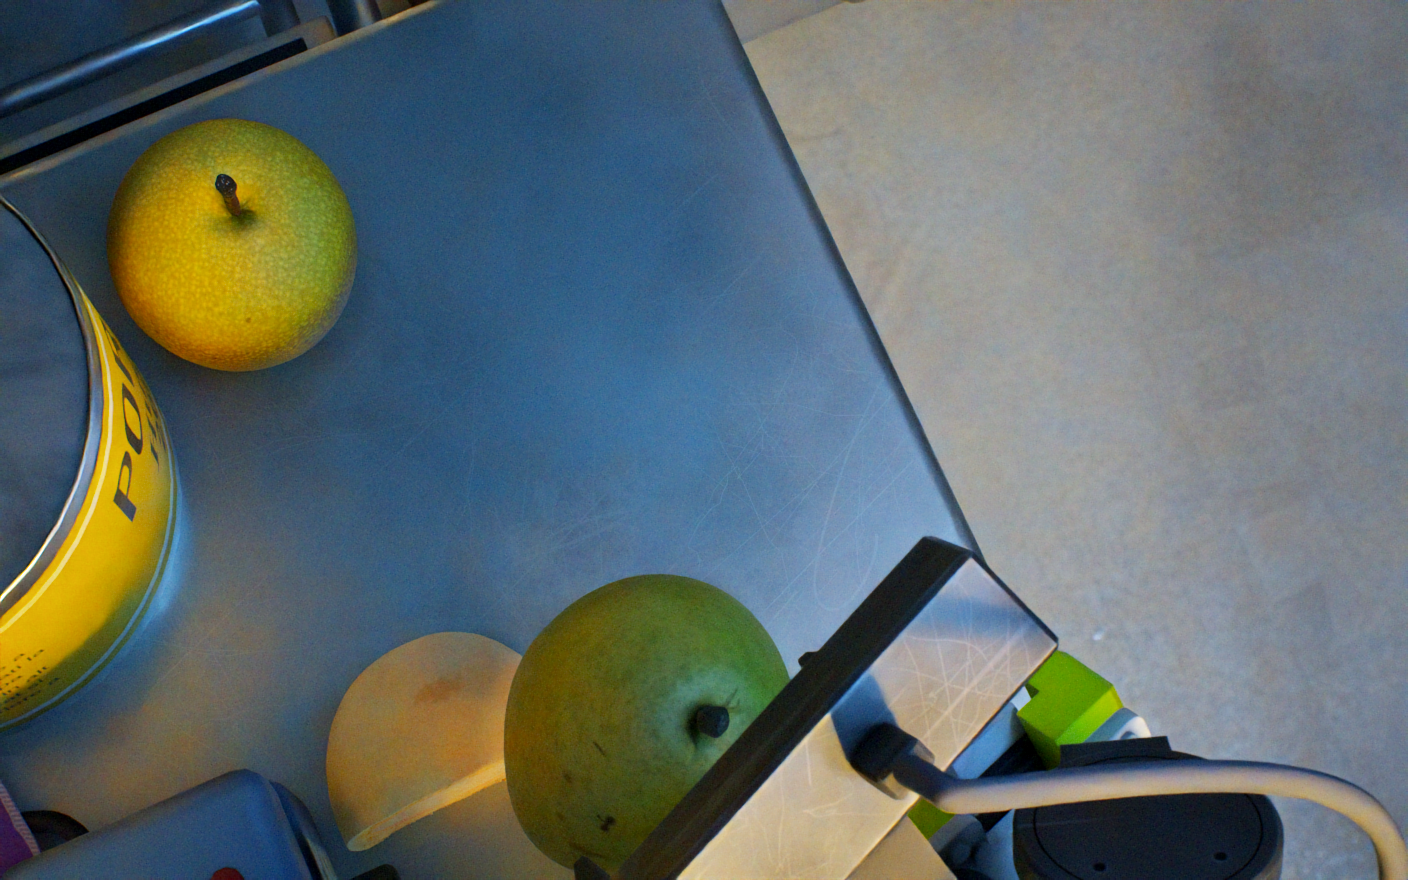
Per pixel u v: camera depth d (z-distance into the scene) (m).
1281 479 1.841
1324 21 1.909
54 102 1.886
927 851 0.611
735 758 0.603
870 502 0.936
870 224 1.875
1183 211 1.879
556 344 0.947
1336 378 1.856
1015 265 1.870
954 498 0.940
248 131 0.896
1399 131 1.893
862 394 0.944
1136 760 0.639
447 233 0.955
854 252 1.870
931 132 1.889
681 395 0.943
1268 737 1.805
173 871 0.799
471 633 0.908
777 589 0.930
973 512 1.834
